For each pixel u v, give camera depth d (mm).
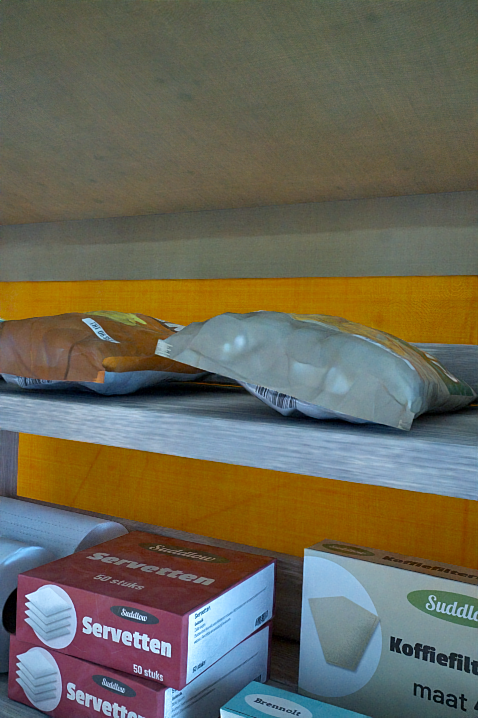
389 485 385
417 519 723
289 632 724
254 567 615
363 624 581
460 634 538
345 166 690
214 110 638
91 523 732
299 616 718
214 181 781
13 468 959
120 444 485
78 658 547
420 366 477
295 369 426
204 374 622
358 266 757
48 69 633
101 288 956
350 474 396
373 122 607
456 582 540
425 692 552
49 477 1007
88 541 717
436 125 593
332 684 596
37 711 571
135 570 594
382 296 744
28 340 543
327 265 776
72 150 773
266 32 520
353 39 510
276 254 810
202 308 866
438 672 546
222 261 849
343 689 591
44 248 1010
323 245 779
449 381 519
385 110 586
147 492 910
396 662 565
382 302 744
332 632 596
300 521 794
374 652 575
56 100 681
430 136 611
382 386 400
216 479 853
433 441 377
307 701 505
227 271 845
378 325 746
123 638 524
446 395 502
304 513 791
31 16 566
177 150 729
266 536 817
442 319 712
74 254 979
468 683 534
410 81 544
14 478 961
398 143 632
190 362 461
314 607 606
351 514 760
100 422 495
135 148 742
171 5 512
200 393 649
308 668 609
